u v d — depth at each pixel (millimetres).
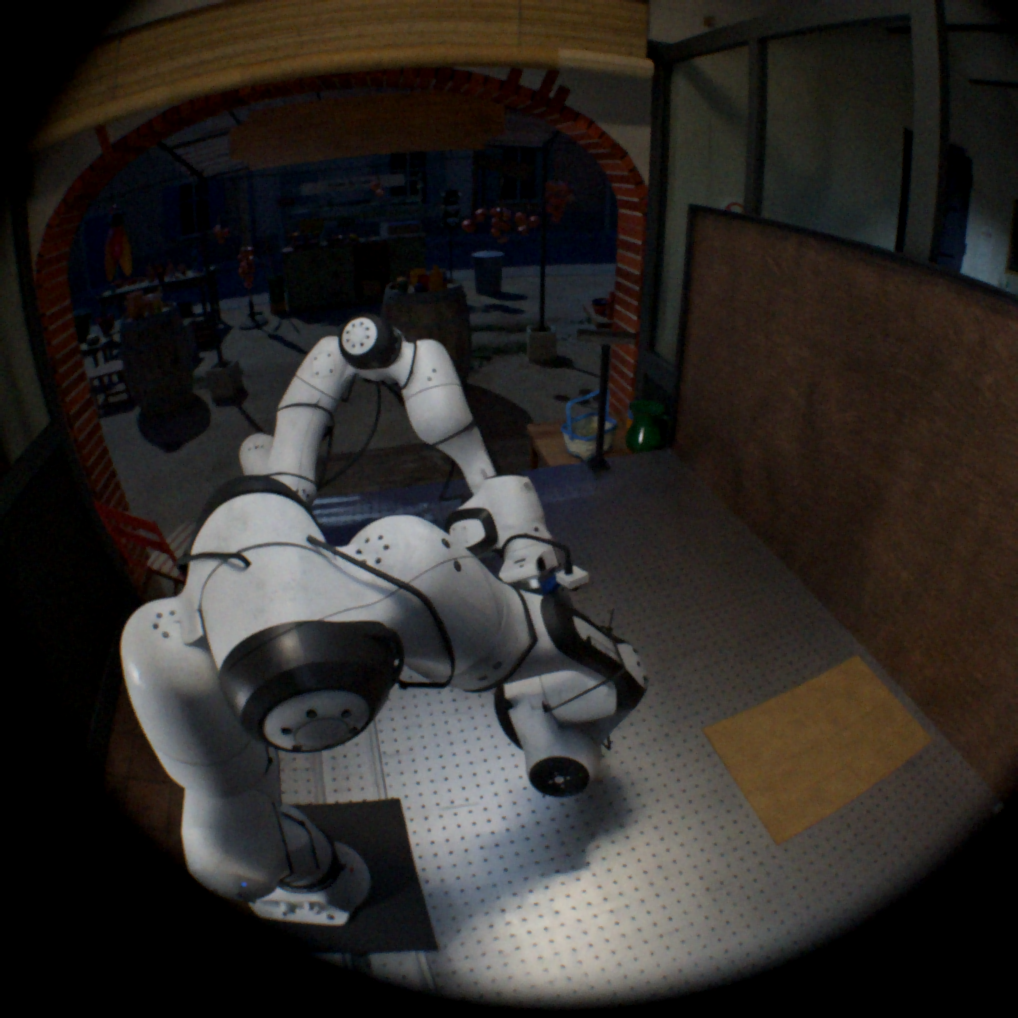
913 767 681
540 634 436
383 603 321
